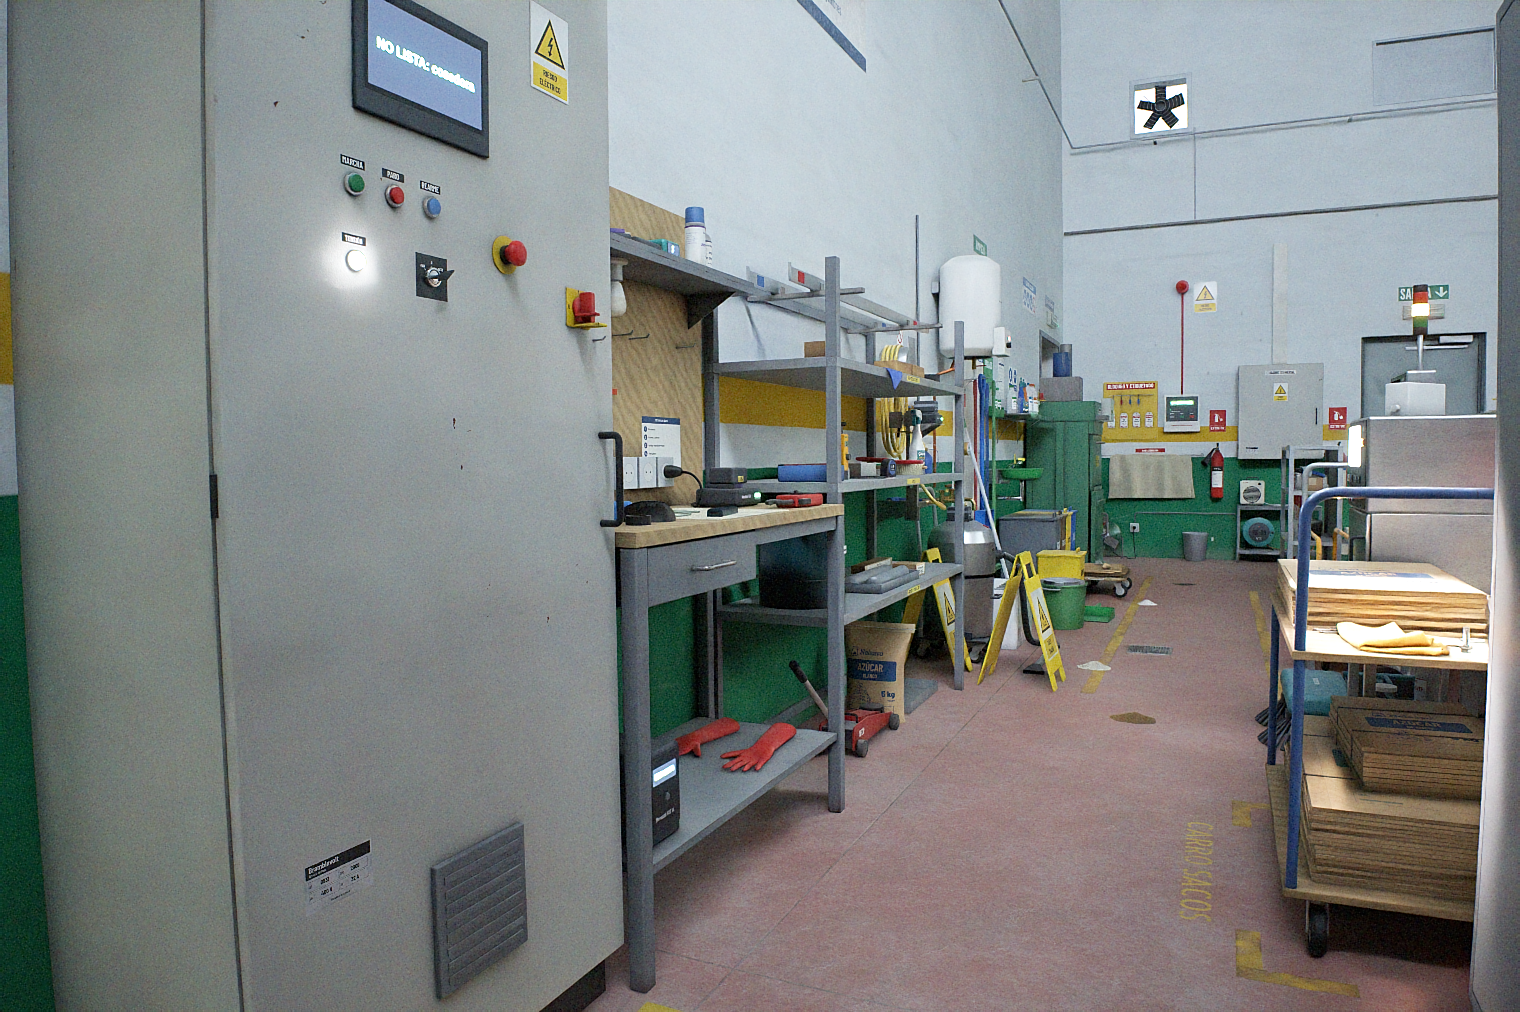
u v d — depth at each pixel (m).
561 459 1.661
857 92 4.263
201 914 1.150
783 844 2.592
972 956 1.986
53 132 1.204
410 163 1.337
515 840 1.539
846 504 4.194
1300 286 8.931
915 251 5.090
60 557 1.239
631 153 2.639
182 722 1.143
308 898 1.196
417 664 1.365
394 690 1.326
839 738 2.801
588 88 1.712
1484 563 2.610
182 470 1.117
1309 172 8.841
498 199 1.504
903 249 4.898
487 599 1.496
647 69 2.704
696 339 2.946
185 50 1.082
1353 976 1.857
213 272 1.081
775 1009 1.802
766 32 3.406
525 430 1.574
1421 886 1.884
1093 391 9.788
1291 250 8.946
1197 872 2.360
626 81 2.610
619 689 2.624
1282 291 8.935
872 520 4.411
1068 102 9.733
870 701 3.771
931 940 2.057
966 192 6.097
